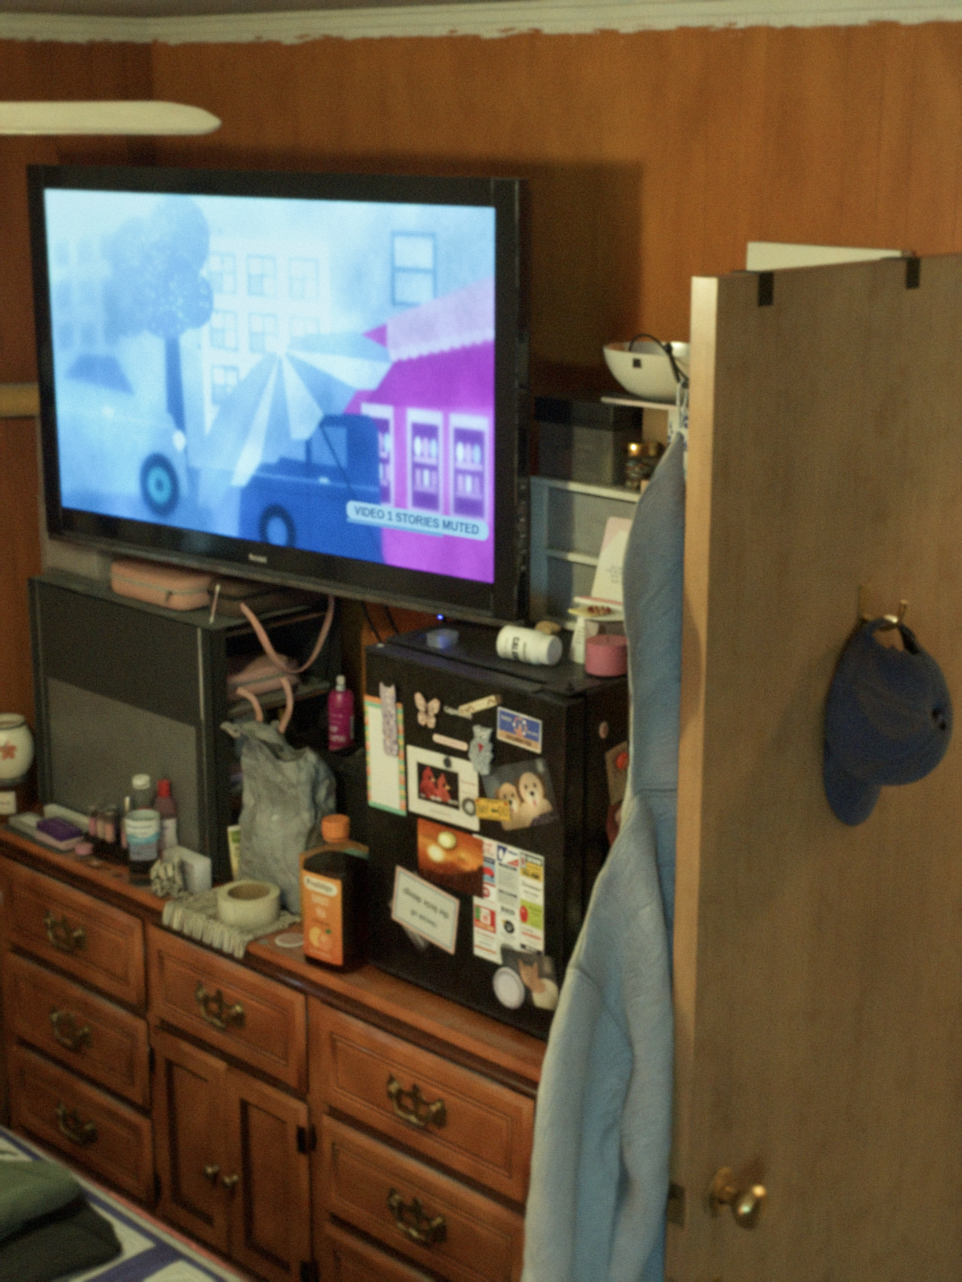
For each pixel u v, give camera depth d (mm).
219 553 3556
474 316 3107
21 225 3964
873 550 2442
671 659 2300
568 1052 2296
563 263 3434
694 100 3178
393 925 3308
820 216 3053
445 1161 3249
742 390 2188
